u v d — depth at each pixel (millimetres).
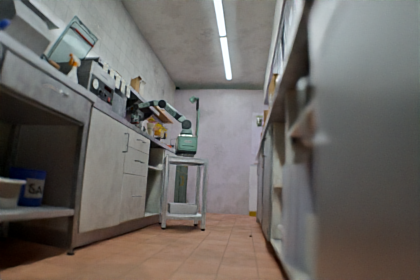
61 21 2061
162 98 4898
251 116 5383
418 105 220
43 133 1656
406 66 238
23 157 1643
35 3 1448
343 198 411
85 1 2371
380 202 287
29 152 1643
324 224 503
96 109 1692
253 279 1211
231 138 5347
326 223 491
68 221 1411
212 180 5230
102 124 1773
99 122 1734
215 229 2892
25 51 1006
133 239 2025
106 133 1830
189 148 2943
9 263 1075
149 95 4231
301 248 1031
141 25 3613
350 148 391
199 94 5620
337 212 434
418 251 205
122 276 1138
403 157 244
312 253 872
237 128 5372
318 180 568
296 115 1202
